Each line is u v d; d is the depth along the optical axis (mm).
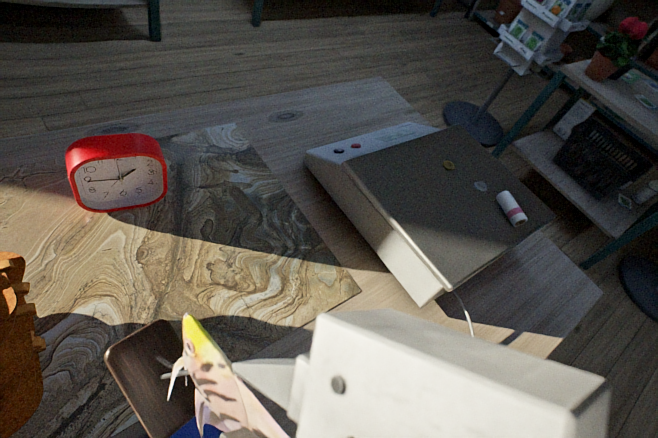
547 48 2244
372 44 3105
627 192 2392
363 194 605
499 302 661
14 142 573
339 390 123
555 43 2258
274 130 758
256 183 660
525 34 2231
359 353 122
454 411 100
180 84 2141
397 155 649
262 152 711
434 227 570
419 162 655
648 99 2004
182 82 2156
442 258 537
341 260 616
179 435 405
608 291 2148
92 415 405
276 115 787
